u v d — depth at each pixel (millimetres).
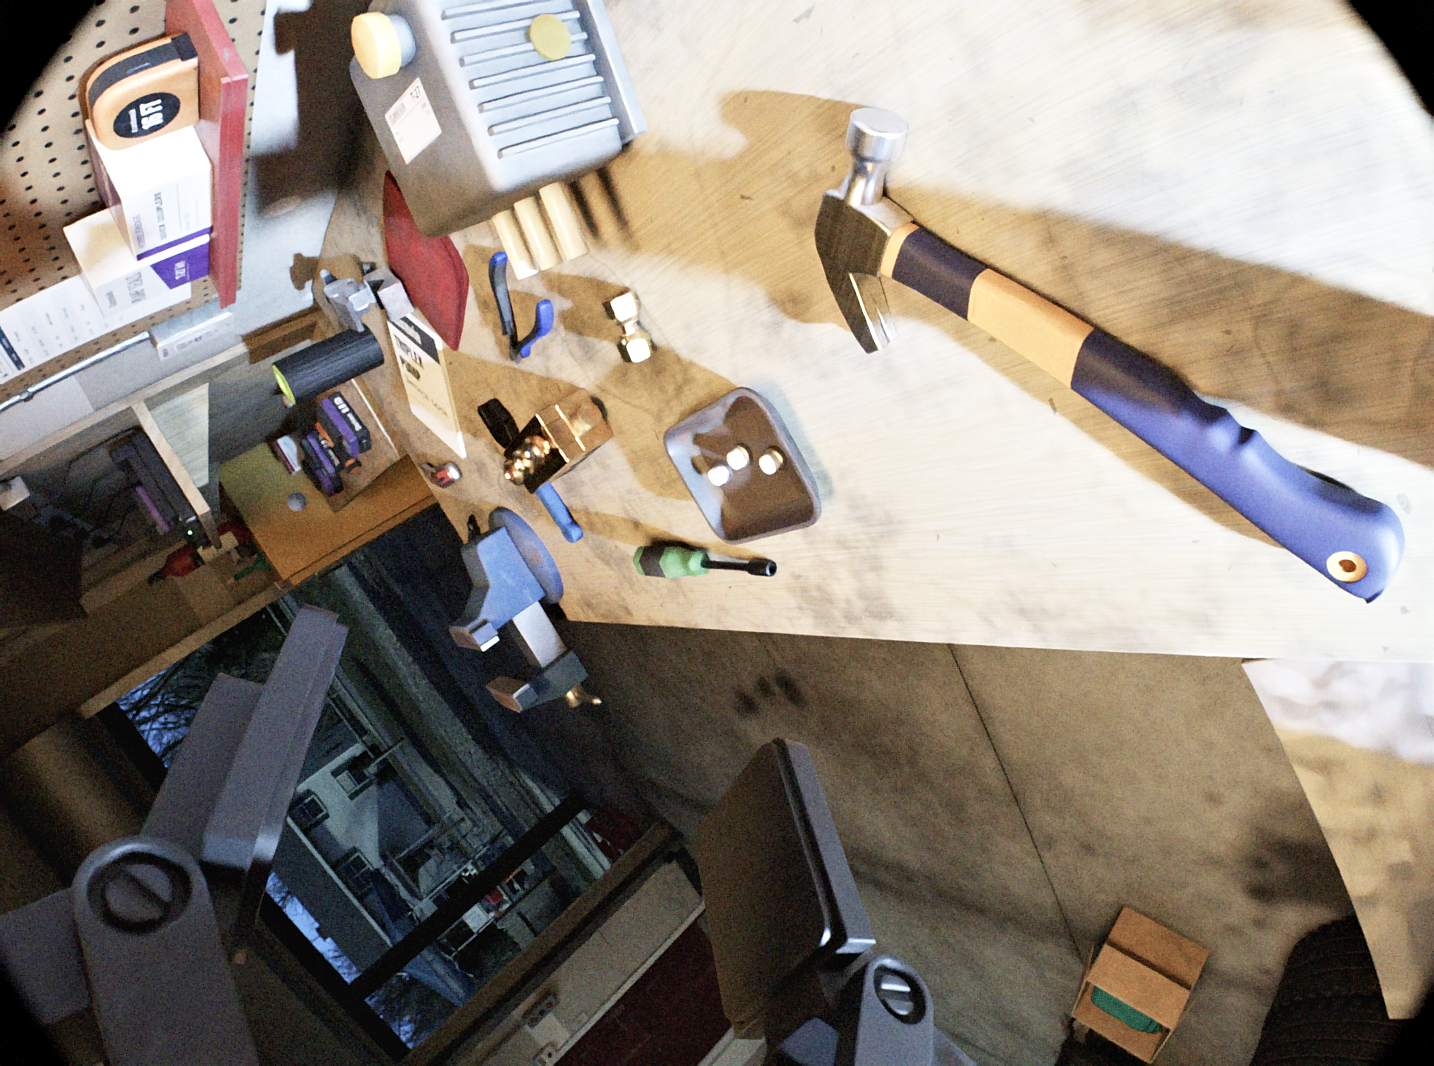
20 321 648
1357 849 529
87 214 567
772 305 486
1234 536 348
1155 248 305
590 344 669
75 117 437
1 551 1366
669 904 4772
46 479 1195
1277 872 1507
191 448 1260
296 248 996
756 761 131
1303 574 331
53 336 730
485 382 878
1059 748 1818
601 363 673
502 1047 4060
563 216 483
